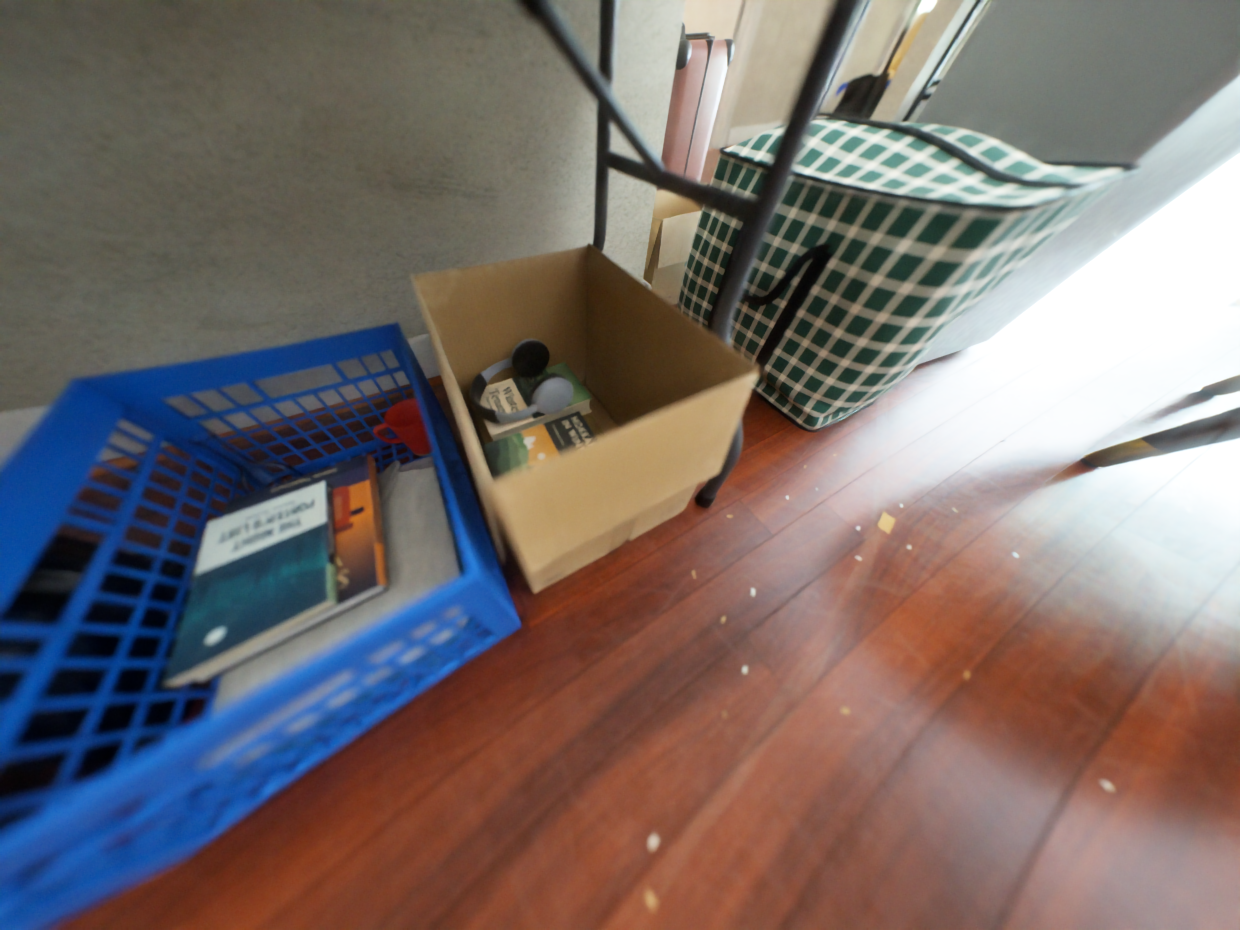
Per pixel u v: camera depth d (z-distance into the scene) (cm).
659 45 60.0
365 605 43.0
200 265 50.5
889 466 65.1
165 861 31.3
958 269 45.7
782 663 43.2
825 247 55.7
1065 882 34.6
